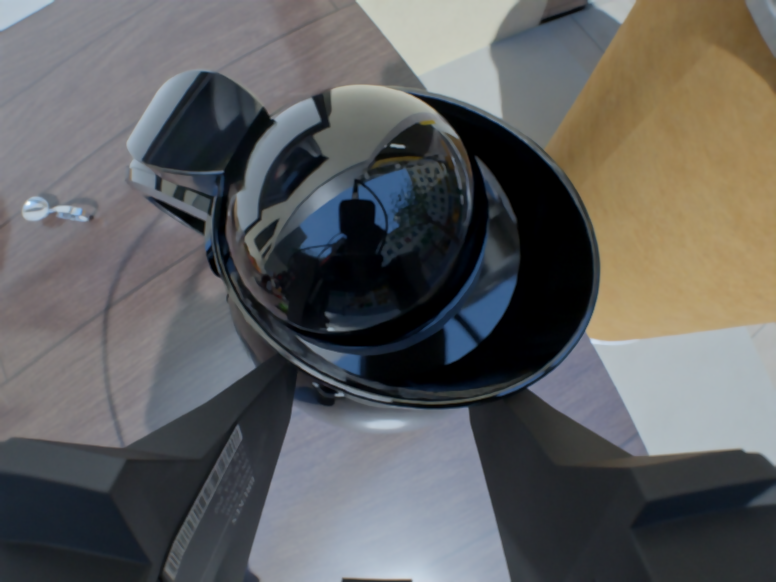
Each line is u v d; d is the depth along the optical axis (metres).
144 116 0.096
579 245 0.098
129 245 0.360
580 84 1.185
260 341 0.135
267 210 0.079
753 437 0.988
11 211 0.374
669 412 1.019
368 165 0.076
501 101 1.181
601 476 0.056
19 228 0.370
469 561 0.306
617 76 0.480
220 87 0.089
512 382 0.092
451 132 0.089
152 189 0.120
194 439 0.074
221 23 0.397
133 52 0.398
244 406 0.088
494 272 0.117
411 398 0.094
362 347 0.100
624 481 0.050
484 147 0.117
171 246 0.358
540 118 1.168
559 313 0.100
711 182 0.362
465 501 0.315
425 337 0.112
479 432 0.109
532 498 0.078
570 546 0.062
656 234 0.498
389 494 0.318
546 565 0.070
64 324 0.351
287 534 0.315
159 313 0.348
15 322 0.353
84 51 0.404
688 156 0.378
